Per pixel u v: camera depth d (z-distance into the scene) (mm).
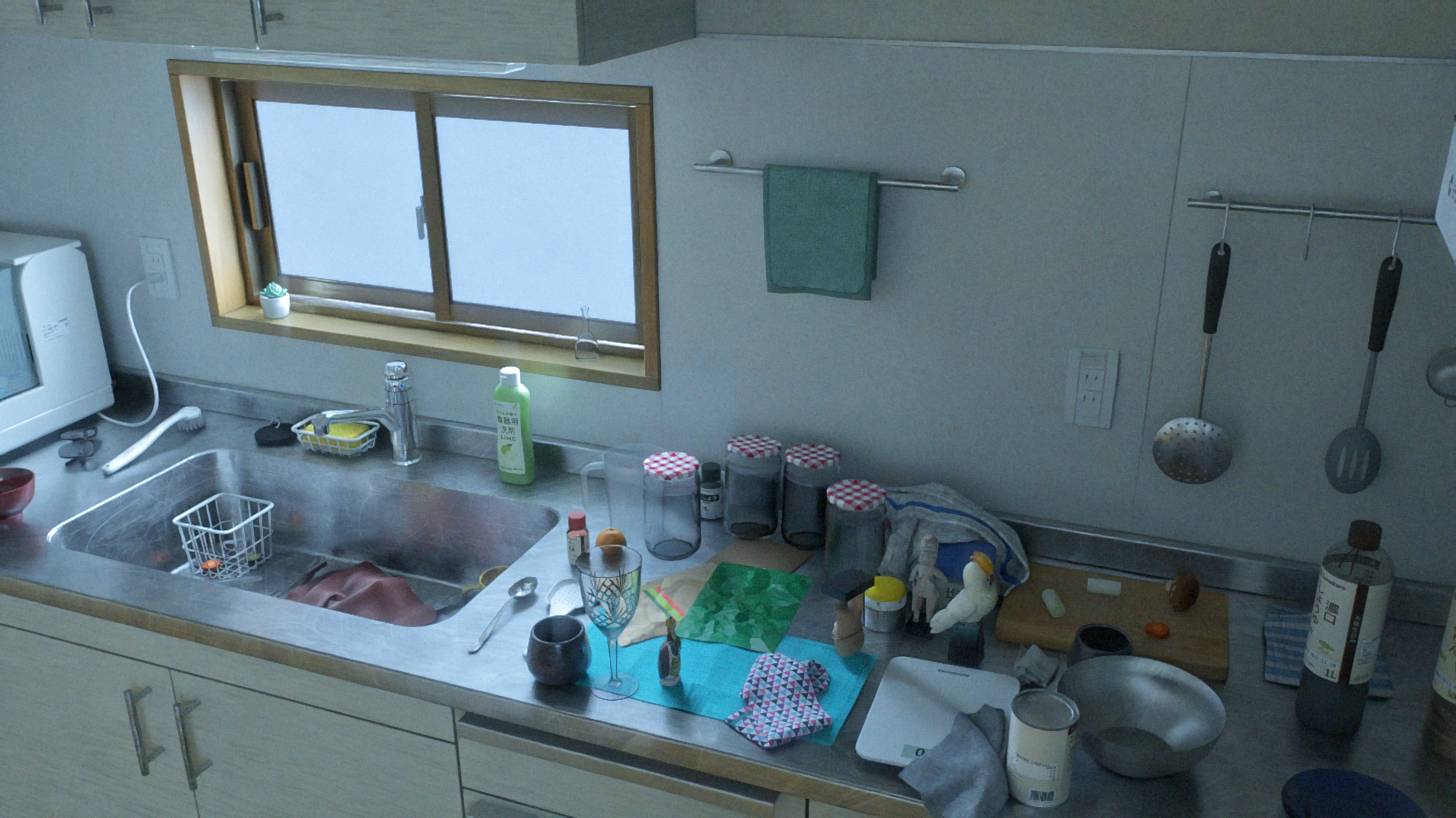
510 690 1638
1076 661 1617
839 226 1831
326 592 2195
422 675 1665
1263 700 1611
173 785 1992
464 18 1614
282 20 1718
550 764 1665
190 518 2326
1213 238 1717
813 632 1761
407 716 1735
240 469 2362
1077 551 1929
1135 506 1894
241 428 2437
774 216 1862
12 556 1976
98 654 1943
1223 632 1716
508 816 1709
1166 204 1724
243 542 2368
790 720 1559
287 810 1907
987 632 1759
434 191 2250
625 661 1694
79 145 2426
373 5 1657
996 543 1814
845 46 1810
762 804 1508
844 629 1672
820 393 2023
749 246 1978
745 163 1931
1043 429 1904
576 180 2144
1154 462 1859
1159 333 1789
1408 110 1578
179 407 2538
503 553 2190
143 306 2515
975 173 1805
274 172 2414
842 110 1845
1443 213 727
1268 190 1670
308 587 2240
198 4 1760
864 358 1972
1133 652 1610
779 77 1863
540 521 2140
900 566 1823
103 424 2459
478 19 1607
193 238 2403
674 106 1941
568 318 2241
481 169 2207
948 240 1855
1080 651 1611
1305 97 1615
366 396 2383
